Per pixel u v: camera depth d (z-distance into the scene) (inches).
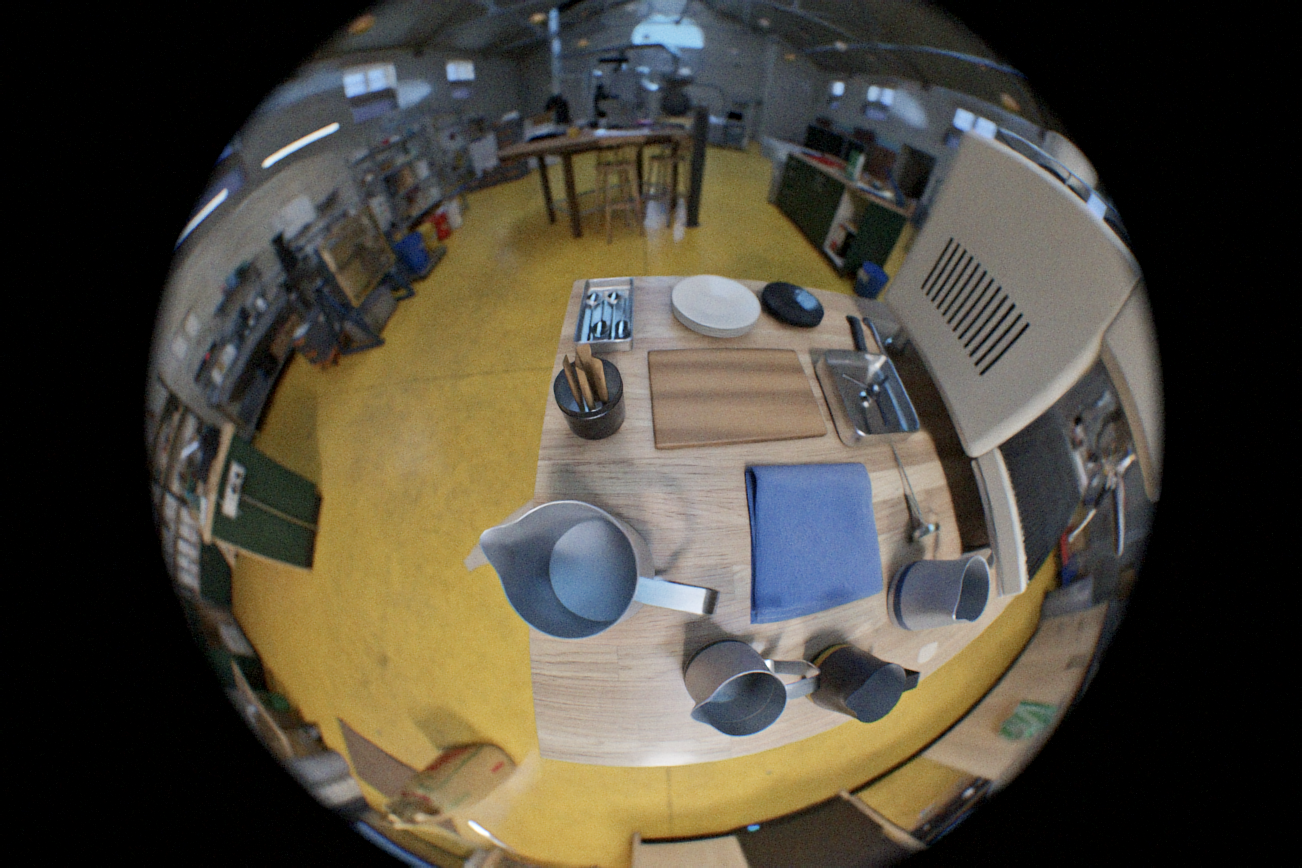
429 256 89.34
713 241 92.95
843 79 149.50
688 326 16.66
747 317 16.52
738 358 15.70
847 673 6.34
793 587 10.15
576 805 17.47
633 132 62.44
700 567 10.99
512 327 68.77
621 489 12.60
